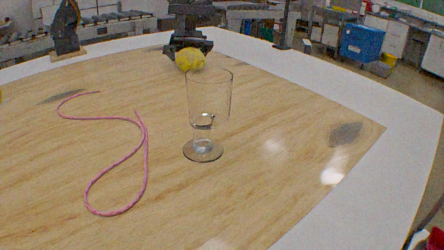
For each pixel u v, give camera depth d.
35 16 2.312
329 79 0.738
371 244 0.258
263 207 0.306
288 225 0.284
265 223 0.285
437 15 3.691
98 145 0.385
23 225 0.235
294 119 0.502
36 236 0.228
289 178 0.354
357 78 0.785
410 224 0.280
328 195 0.329
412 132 0.500
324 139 0.447
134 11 1.948
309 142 0.435
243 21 4.324
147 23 1.733
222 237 0.266
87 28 1.451
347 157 0.404
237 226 0.280
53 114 0.459
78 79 0.623
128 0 3.399
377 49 3.473
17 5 2.306
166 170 0.351
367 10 4.732
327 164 0.386
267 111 0.522
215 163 0.372
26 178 0.301
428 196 1.274
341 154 0.410
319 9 3.681
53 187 0.296
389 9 4.442
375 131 0.487
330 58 3.803
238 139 0.429
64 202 0.278
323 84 0.694
